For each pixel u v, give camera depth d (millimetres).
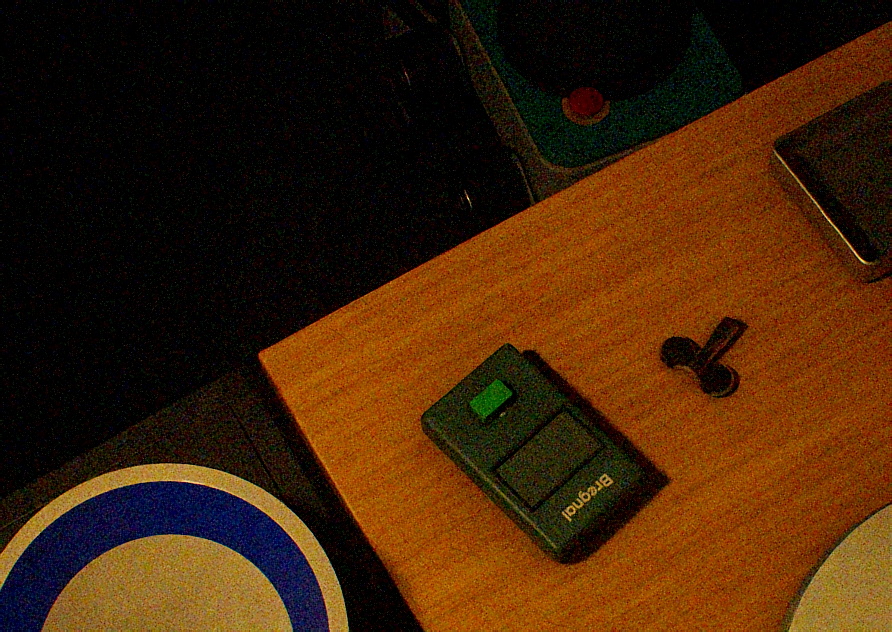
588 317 948
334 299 1965
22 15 2134
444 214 2021
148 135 2056
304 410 916
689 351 933
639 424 921
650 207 981
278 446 906
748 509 901
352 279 1977
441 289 952
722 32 2157
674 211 980
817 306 957
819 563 883
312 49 2121
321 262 1986
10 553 799
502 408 894
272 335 1941
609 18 1525
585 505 873
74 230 1993
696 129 1006
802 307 956
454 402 895
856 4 2188
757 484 908
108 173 2030
